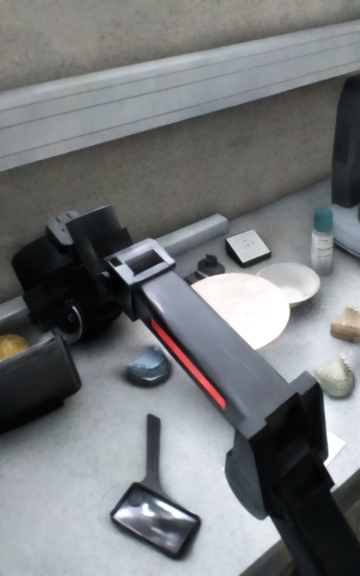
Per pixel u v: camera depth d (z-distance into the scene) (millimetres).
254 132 1192
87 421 746
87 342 893
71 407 770
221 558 569
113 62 903
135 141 994
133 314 527
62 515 620
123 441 714
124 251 539
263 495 405
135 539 592
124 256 530
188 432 722
